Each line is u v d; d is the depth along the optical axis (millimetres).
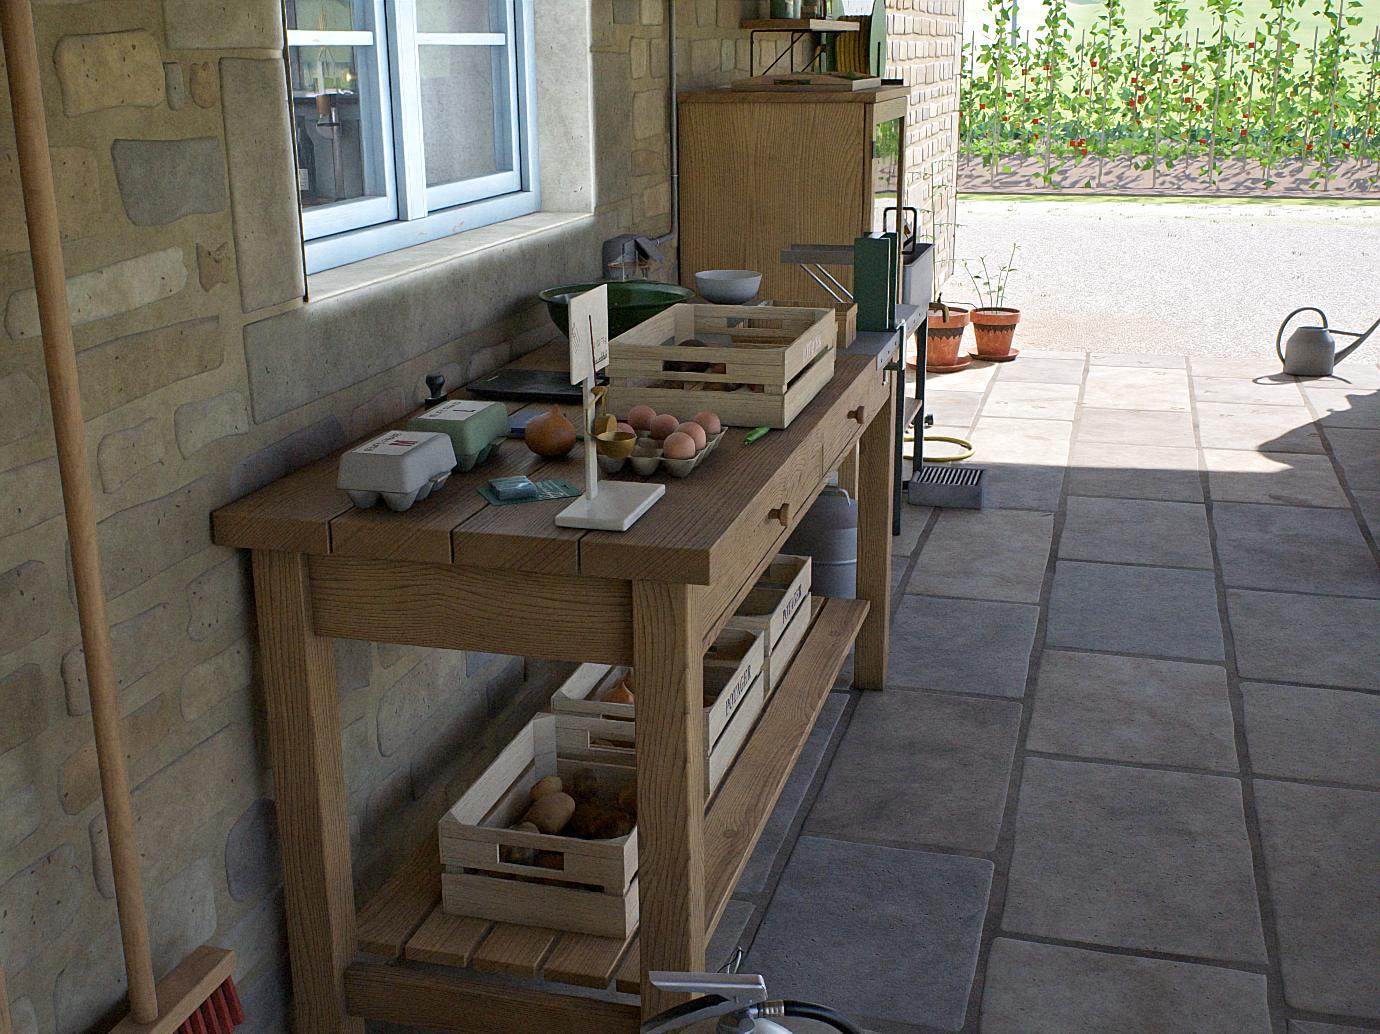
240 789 2064
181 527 1891
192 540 1916
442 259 2558
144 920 1721
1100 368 7145
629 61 3439
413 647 2558
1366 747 3286
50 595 1664
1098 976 2488
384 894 2322
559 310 2797
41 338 1630
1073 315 8557
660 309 2778
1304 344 6904
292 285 2101
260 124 1998
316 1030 2182
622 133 3408
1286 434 5910
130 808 1682
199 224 1895
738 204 3816
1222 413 6254
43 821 1689
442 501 1975
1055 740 3334
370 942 2202
